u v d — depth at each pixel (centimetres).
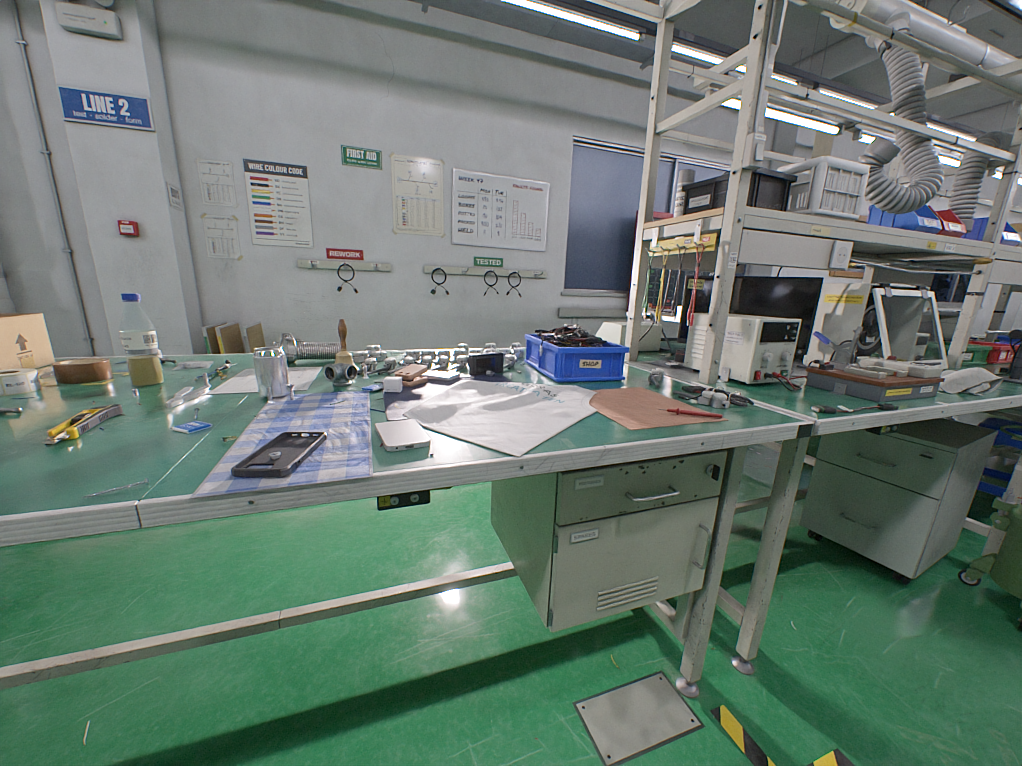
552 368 120.1
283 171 294.4
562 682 110.7
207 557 155.2
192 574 145.9
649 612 136.1
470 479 61.8
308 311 323.8
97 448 62.0
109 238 250.7
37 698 100.5
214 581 143.0
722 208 112.6
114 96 234.1
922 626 133.1
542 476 83.2
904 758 94.0
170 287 267.7
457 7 273.0
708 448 78.2
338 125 299.1
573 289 407.3
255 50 272.0
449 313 363.3
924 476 140.4
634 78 366.9
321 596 138.1
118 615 126.8
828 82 306.6
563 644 122.7
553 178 364.7
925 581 154.8
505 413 85.5
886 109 185.7
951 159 235.8
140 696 102.4
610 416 86.3
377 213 323.0
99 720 96.3
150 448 62.7
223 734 94.6
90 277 272.3
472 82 322.5
